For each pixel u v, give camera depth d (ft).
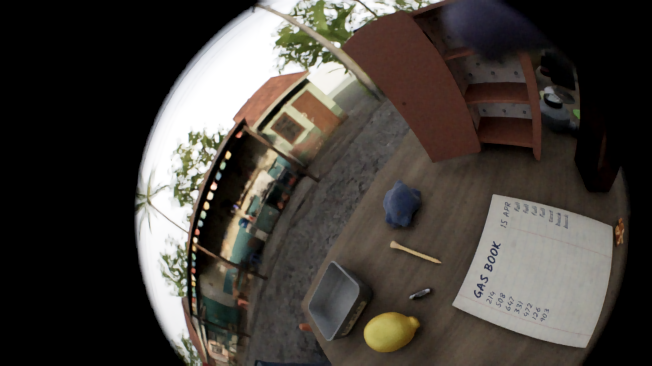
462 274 0.556
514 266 0.416
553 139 0.439
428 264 0.666
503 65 0.338
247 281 15.173
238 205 12.860
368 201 1.131
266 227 14.542
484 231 0.548
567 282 0.237
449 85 0.445
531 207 0.446
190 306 4.603
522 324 0.296
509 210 0.509
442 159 0.825
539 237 0.386
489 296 0.428
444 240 0.672
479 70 0.455
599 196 0.190
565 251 0.287
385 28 0.266
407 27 0.251
